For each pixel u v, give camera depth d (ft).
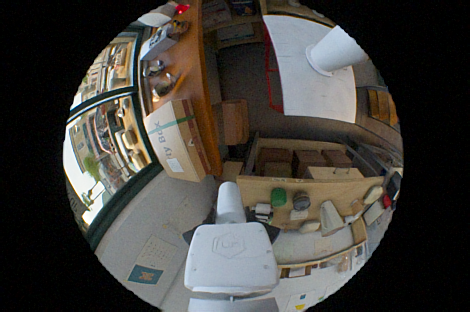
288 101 0.802
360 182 0.765
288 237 1.849
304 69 0.551
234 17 0.674
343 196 1.038
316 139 3.216
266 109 3.340
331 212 0.954
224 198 0.701
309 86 0.633
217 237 0.315
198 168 1.051
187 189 1.984
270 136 3.848
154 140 0.972
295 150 2.944
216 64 2.537
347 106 0.518
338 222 0.715
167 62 0.648
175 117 0.724
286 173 2.514
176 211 1.605
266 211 1.503
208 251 0.237
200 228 0.368
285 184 1.293
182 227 1.689
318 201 1.276
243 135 3.156
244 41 1.795
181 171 1.086
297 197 1.180
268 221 1.579
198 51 0.559
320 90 0.602
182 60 0.630
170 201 1.499
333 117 0.677
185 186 1.926
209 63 2.151
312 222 1.532
